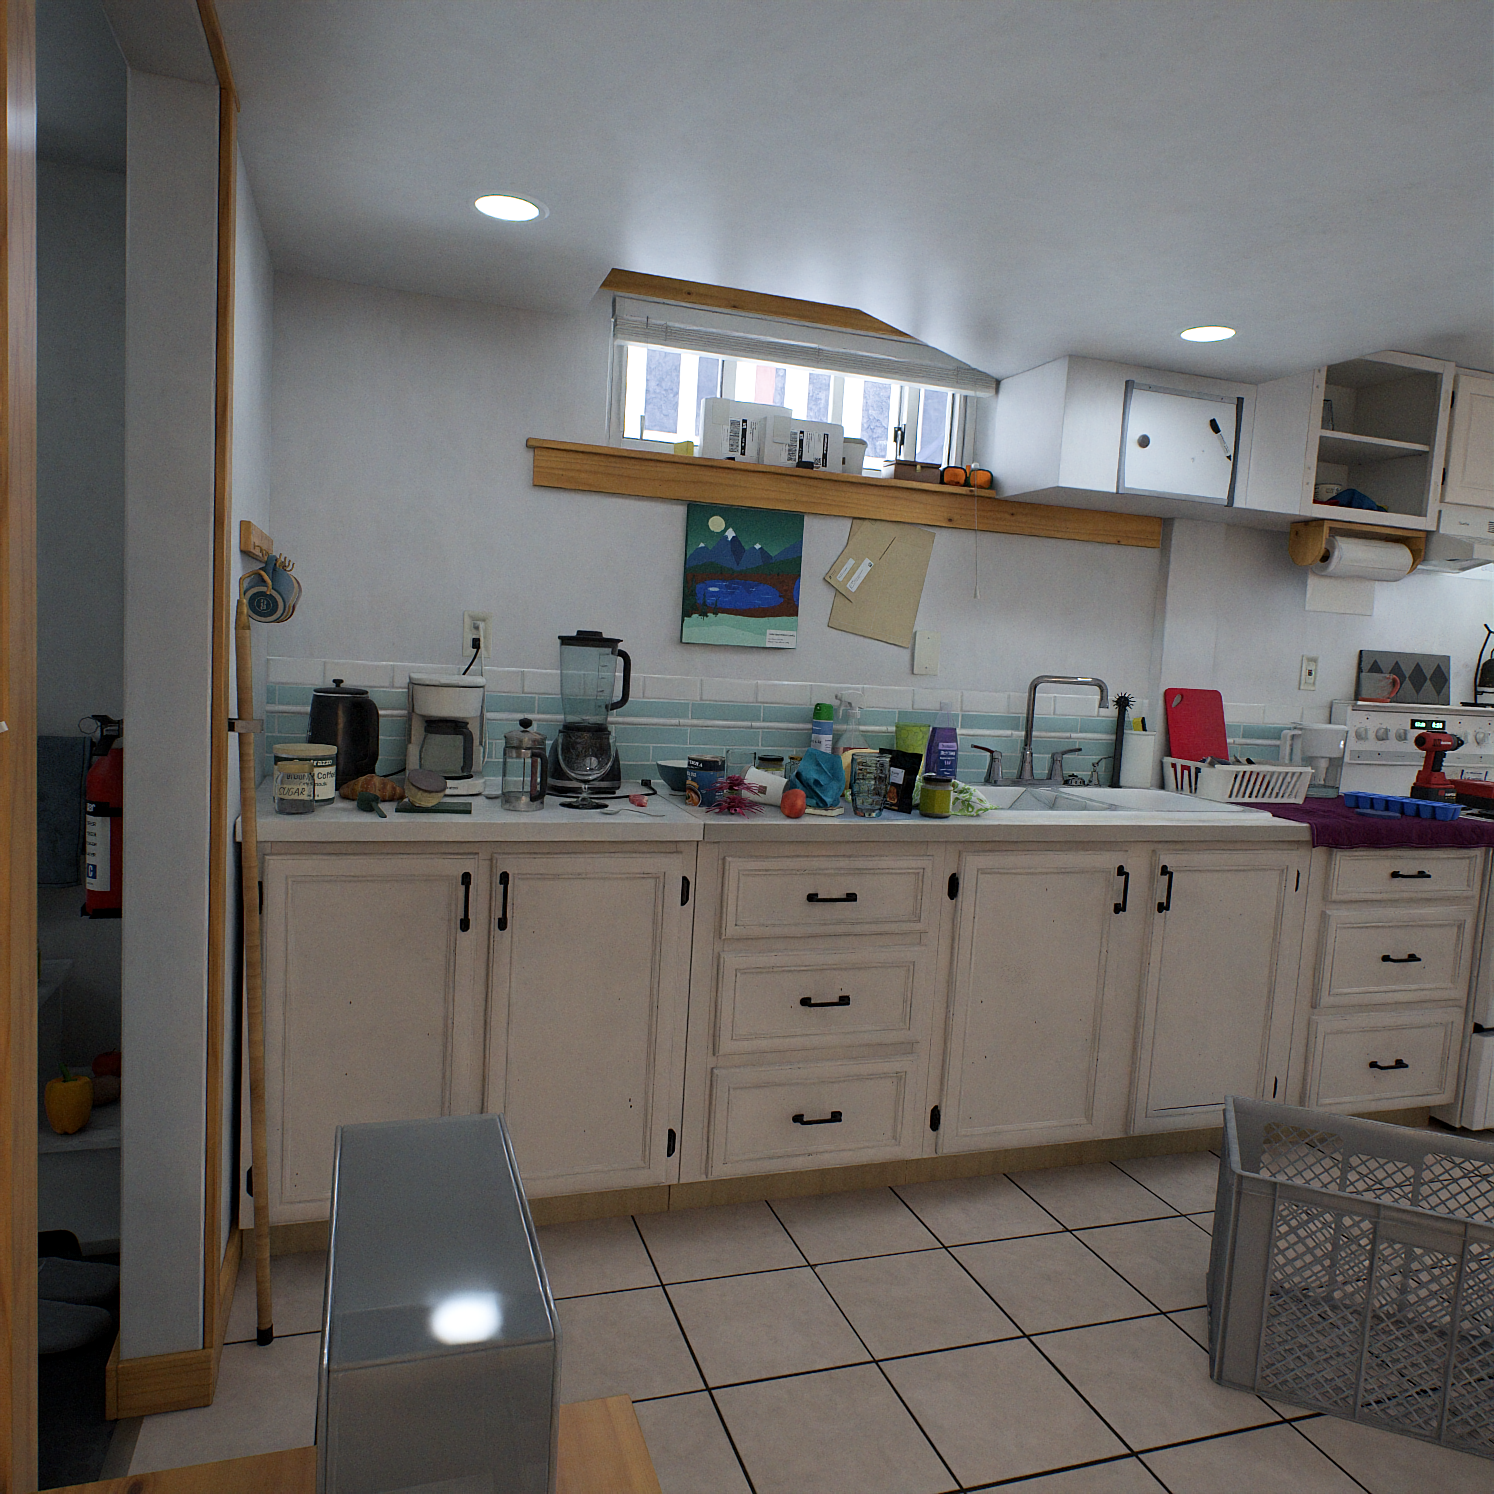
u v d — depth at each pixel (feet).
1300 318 7.940
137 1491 2.329
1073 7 4.338
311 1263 7.262
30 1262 2.525
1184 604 10.941
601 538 9.215
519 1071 7.442
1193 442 9.649
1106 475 9.438
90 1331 6.281
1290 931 9.432
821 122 5.409
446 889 7.158
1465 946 10.091
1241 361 9.122
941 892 8.369
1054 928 8.681
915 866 8.200
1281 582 11.494
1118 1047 9.053
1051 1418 6.191
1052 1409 6.266
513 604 9.046
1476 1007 10.202
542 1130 7.537
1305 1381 6.428
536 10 4.580
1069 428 9.275
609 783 8.562
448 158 6.078
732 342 9.414
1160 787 11.088
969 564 10.325
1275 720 11.619
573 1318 6.841
